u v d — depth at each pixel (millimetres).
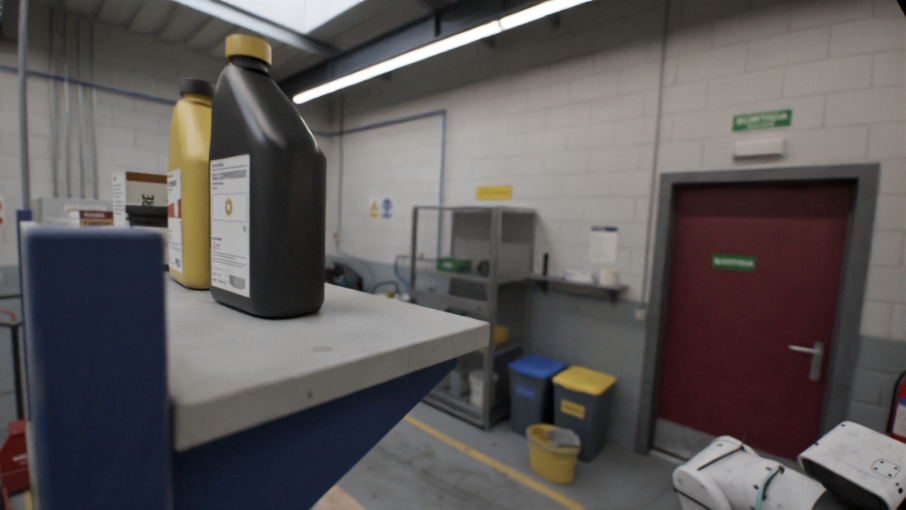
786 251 2553
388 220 4984
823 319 2445
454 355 282
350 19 3632
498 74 3806
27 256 121
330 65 4245
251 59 328
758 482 645
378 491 2516
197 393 167
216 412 166
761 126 2489
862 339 2219
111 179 4008
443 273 3552
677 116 2804
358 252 5435
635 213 3023
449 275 3527
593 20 3175
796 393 2544
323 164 306
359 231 5402
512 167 3742
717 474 709
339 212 5675
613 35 3076
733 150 2565
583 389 2850
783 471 637
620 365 3139
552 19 3298
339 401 232
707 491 702
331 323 290
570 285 3399
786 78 2400
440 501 2448
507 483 2647
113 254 136
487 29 2892
